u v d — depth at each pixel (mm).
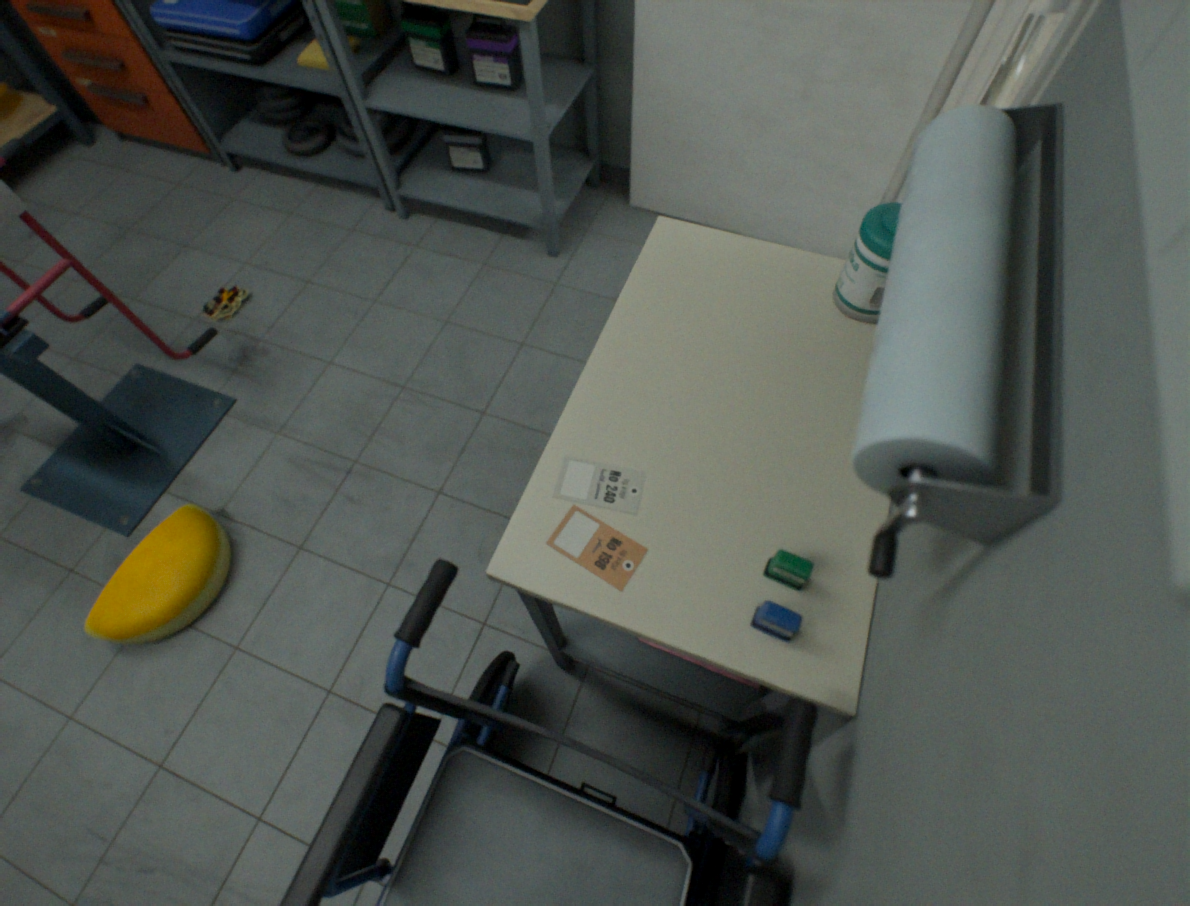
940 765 490
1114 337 441
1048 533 445
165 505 1779
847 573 792
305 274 2235
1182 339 347
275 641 1573
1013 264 676
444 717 1472
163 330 2121
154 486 1798
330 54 1859
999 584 490
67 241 2371
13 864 1344
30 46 2441
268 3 1980
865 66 1621
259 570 1671
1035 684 404
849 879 588
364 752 791
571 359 1999
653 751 1423
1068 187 599
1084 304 498
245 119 2522
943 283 557
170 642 1580
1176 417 332
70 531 1747
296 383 1986
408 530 1717
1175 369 345
